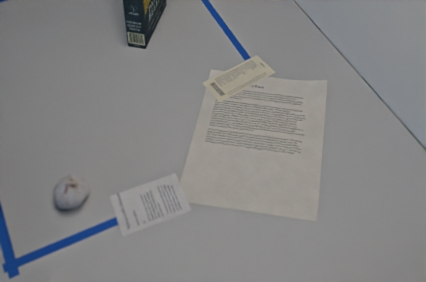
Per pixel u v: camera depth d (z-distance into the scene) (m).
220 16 1.289
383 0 1.047
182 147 1.035
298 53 1.217
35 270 0.865
